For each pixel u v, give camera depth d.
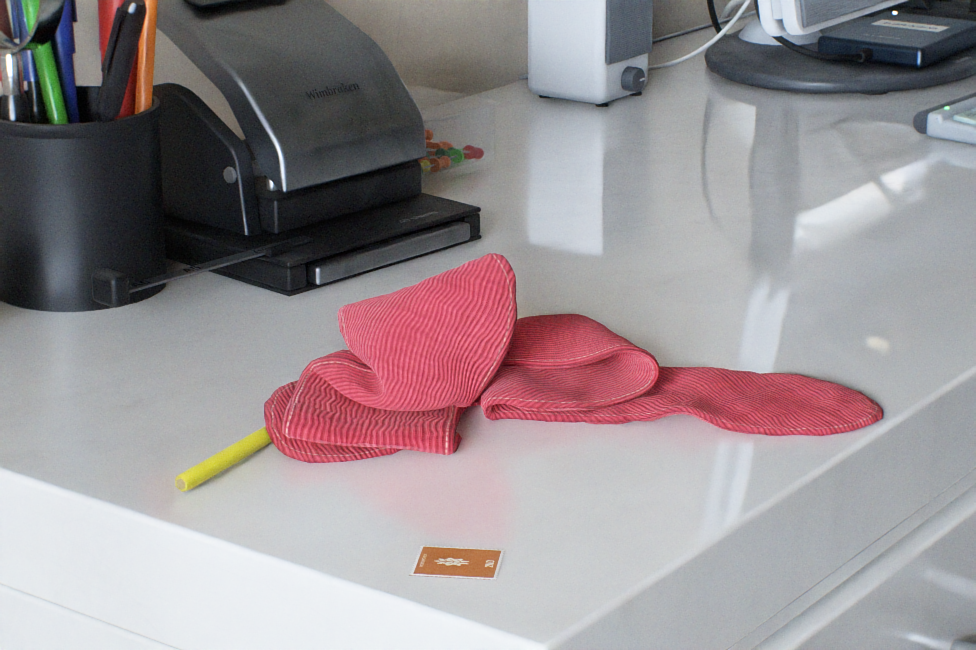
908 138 1.341
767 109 1.414
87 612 0.838
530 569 0.762
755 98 1.444
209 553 0.789
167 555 0.803
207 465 0.833
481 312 0.886
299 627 0.771
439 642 0.733
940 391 0.928
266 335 0.997
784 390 0.918
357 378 0.891
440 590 0.746
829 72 1.464
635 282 1.070
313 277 1.055
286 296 1.050
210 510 0.811
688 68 1.531
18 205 1.017
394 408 0.877
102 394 0.925
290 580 0.768
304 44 1.108
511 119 1.390
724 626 0.805
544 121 1.384
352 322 0.898
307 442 0.862
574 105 1.426
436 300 0.883
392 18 1.409
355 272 1.071
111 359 0.967
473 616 0.728
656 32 1.670
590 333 0.938
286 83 1.080
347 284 1.068
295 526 0.797
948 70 1.473
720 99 1.441
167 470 0.847
